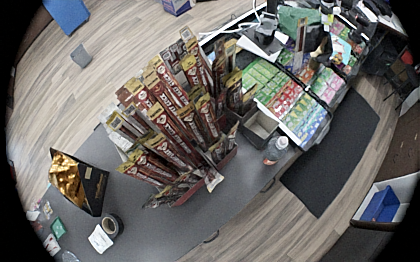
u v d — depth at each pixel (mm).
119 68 2236
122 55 2317
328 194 1513
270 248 1408
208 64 745
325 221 1429
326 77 877
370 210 1188
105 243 645
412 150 958
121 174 800
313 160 1649
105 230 662
